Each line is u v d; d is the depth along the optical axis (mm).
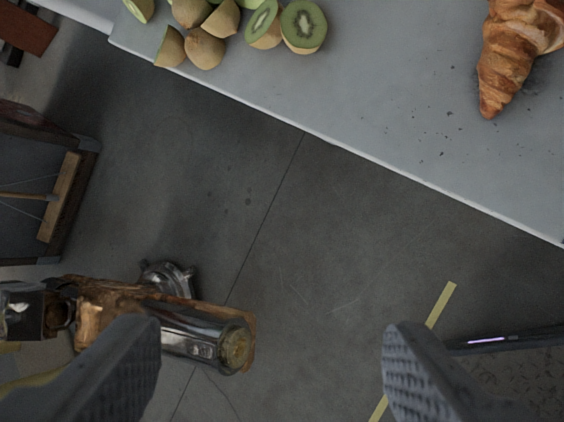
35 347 2114
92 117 2050
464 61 386
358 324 1331
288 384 1437
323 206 1416
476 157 376
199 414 1615
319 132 454
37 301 1360
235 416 1534
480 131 375
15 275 2297
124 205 1896
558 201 343
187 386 1653
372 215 1331
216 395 1582
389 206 1307
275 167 1518
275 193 1511
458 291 1194
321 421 1370
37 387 74
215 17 473
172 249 1736
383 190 1319
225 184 1623
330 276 1388
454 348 1021
